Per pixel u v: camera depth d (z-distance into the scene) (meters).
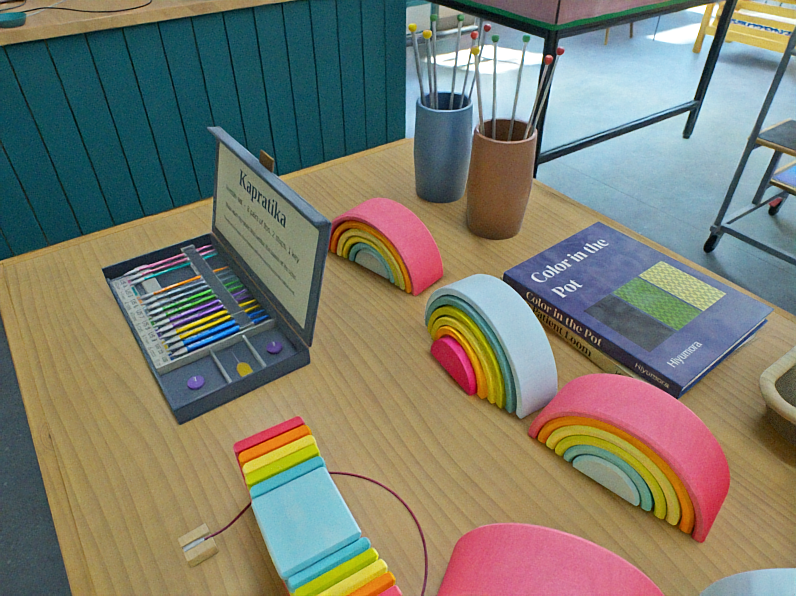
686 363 0.582
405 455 0.546
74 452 0.551
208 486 0.521
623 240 0.756
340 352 0.654
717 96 3.730
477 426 0.572
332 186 0.959
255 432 0.568
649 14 2.478
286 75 2.243
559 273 0.701
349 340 0.669
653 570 0.460
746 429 0.567
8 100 1.763
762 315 0.639
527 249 0.812
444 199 0.909
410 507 0.504
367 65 2.430
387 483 0.523
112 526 0.492
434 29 0.825
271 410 0.589
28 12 1.817
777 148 1.999
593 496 0.511
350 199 0.925
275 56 2.178
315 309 0.600
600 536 0.482
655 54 4.429
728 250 2.373
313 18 2.186
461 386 0.610
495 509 0.502
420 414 0.584
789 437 0.544
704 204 2.664
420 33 4.897
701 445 0.472
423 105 0.847
